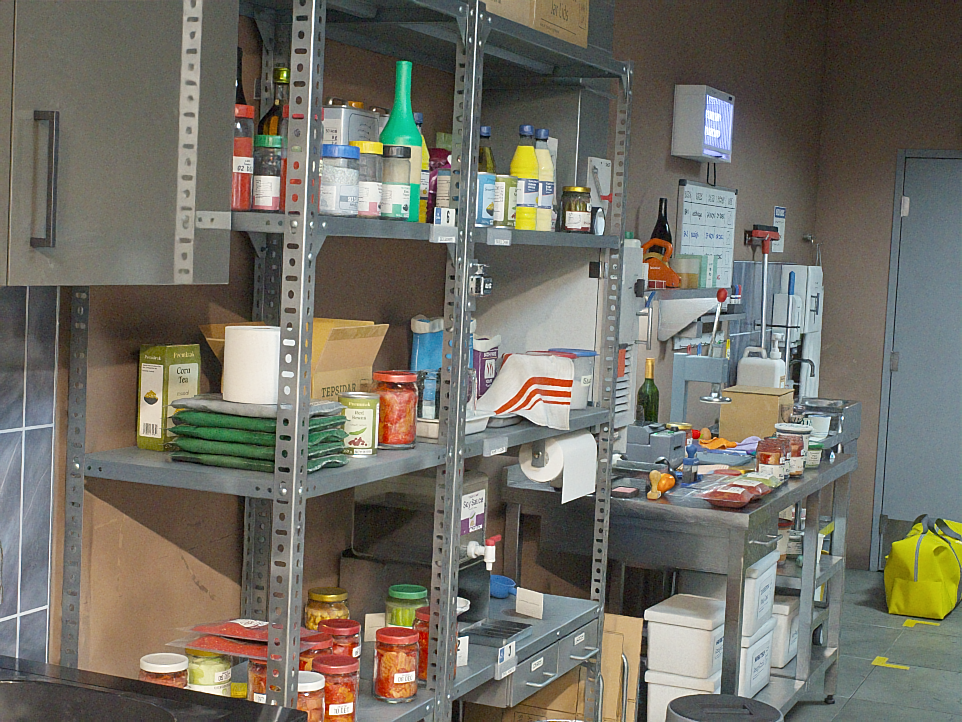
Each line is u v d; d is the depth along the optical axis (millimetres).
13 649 2622
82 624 2802
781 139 7265
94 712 2291
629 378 4217
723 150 5956
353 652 3068
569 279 4004
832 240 8017
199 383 2879
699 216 6077
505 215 3324
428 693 3101
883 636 6634
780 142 7252
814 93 7818
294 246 3372
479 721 4228
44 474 2662
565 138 4034
